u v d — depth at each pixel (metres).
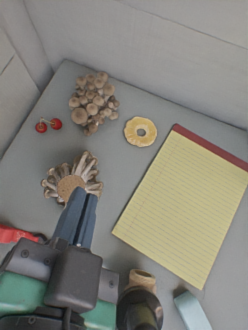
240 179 0.432
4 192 0.410
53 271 0.113
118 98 0.480
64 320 0.096
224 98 0.419
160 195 0.415
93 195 0.186
